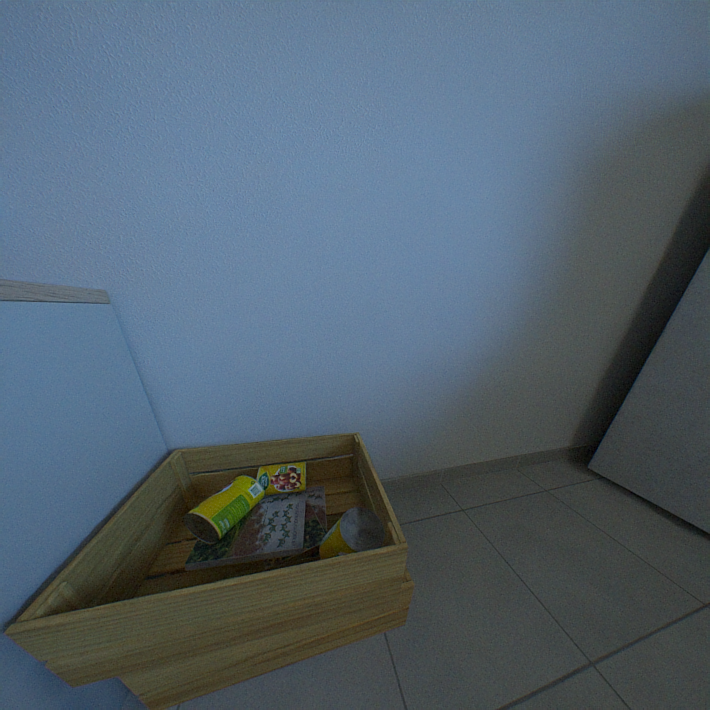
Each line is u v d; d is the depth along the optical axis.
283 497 0.504
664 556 0.575
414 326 0.559
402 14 0.350
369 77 0.368
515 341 0.656
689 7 0.440
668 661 0.400
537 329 0.659
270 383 0.525
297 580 0.273
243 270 0.427
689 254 0.692
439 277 0.526
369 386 0.594
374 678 0.377
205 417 0.519
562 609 0.468
